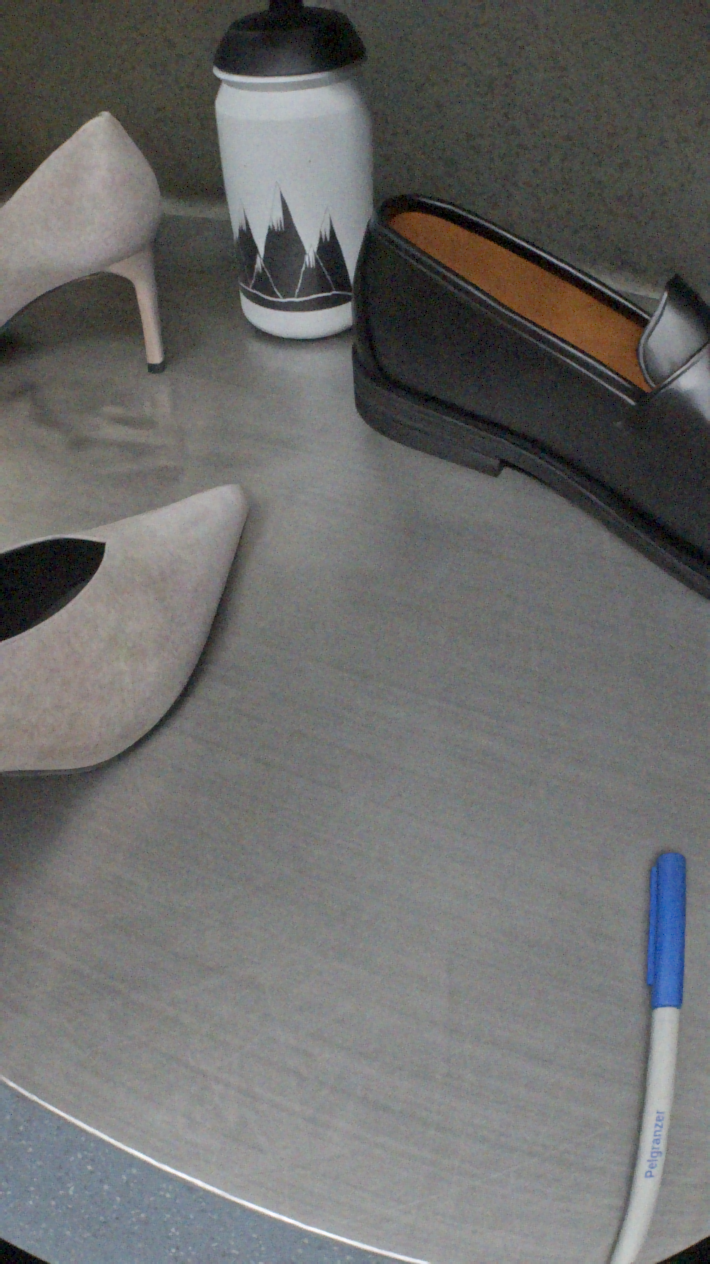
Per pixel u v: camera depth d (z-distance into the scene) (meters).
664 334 0.330
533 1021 0.263
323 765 0.324
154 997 0.272
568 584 0.372
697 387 0.329
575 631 0.357
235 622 0.367
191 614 0.339
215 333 0.496
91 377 0.477
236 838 0.308
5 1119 0.440
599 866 0.295
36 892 0.296
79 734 0.301
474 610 0.366
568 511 0.398
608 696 0.337
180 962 0.280
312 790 0.318
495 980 0.273
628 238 0.523
